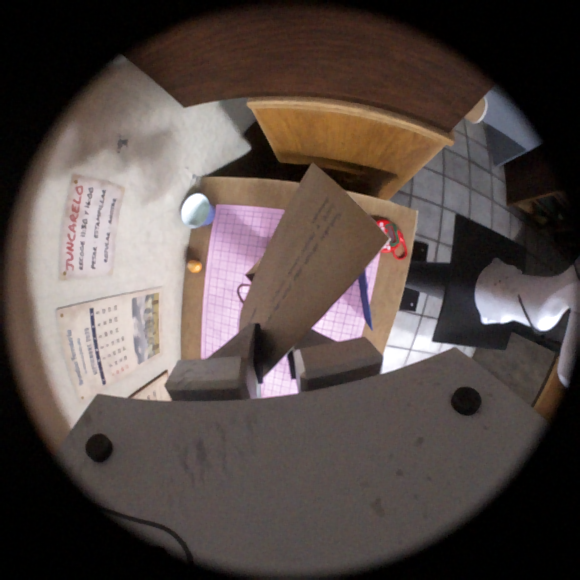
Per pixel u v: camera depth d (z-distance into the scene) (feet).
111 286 1.008
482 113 0.528
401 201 4.042
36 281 0.448
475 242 1.243
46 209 0.424
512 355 2.680
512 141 2.147
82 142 0.470
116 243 0.981
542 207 2.204
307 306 0.203
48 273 0.521
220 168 1.919
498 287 1.031
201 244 1.766
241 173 2.416
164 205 1.333
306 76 0.726
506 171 3.066
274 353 0.249
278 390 1.843
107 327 0.995
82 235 0.699
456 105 0.541
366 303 1.382
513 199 3.018
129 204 0.994
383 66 0.512
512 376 2.476
